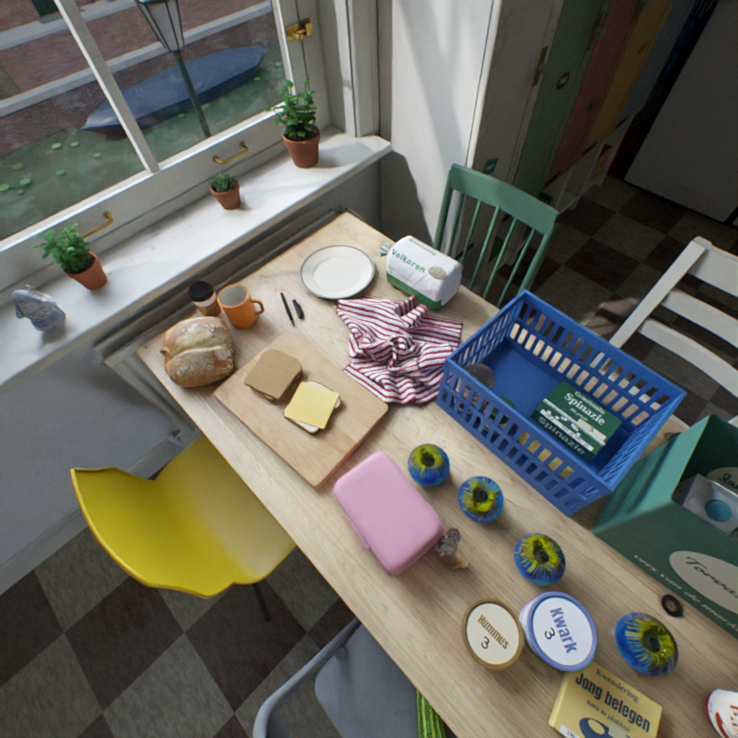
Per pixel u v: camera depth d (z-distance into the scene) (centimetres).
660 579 75.0
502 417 84.8
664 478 64.7
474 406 84.3
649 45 172.0
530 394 97.1
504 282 217.9
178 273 109.8
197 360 96.8
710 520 63.9
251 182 129.9
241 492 119.3
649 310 112.3
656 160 233.9
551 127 151.9
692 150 219.2
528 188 171.2
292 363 99.2
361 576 78.5
